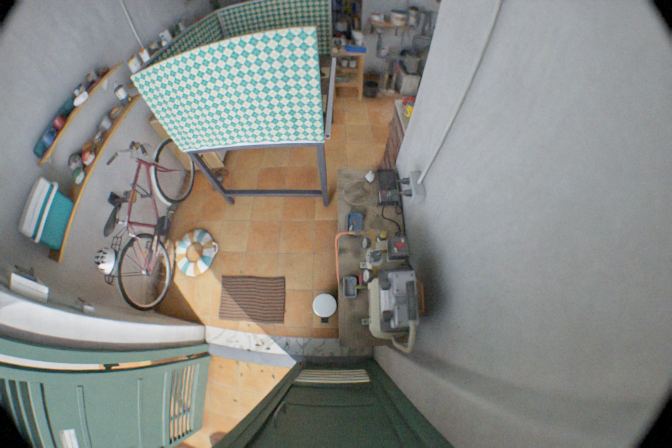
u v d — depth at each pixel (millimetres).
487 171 473
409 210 1153
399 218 1235
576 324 170
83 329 450
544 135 264
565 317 200
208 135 1203
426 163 893
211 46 681
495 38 316
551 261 259
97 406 306
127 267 1364
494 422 194
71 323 389
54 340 255
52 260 572
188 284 1772
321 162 1504
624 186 104
